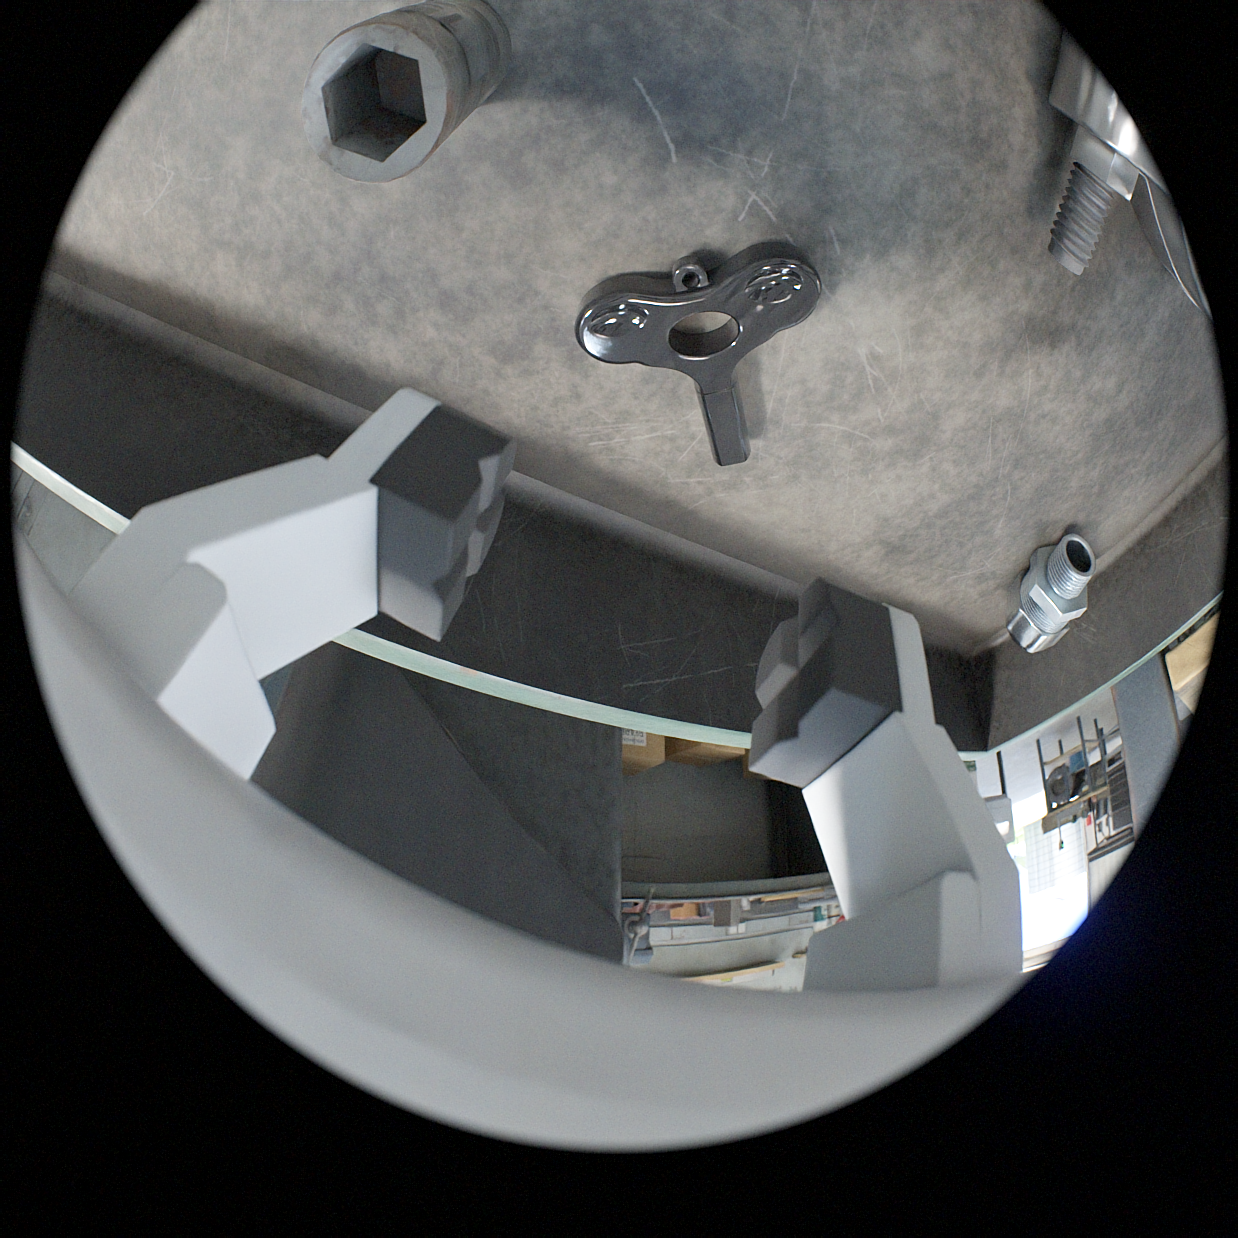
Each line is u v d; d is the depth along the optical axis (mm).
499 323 129
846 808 52
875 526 180
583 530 176
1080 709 3531
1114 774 4057
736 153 97
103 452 98
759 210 106
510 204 107
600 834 711
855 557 194
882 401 141
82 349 103
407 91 72
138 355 117
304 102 54
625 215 108
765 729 60
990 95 76
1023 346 121
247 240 107
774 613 200
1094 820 5163
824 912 1954
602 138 96
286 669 550
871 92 83
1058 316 112
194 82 73
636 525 182
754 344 120
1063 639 210
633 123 93
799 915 2164
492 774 627
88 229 91
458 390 144
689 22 77
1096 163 63
